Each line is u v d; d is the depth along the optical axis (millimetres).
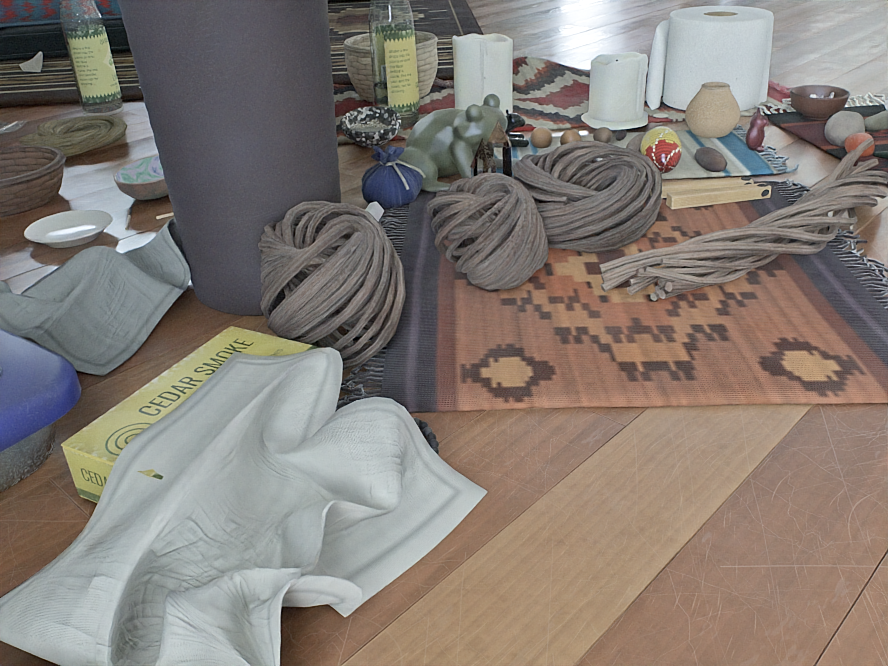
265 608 340
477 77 1020
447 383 537
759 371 532
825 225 669
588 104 1117
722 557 400
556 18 1737
